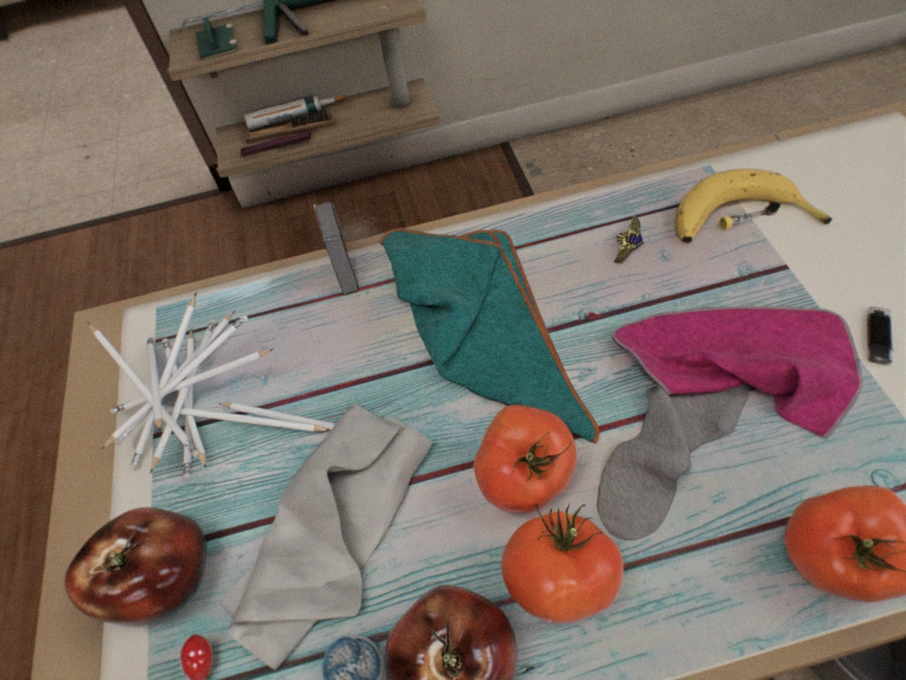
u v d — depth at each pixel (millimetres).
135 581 504
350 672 498
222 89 1830
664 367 639
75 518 621
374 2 1640
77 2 3143
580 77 2085
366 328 714
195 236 2098
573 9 1896
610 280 716
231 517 603
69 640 556
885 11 2171
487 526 573
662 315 675
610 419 619
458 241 763
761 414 606
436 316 698
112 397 699
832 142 803
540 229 771
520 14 1868
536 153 2152
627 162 2080
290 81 1860
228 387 688
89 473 648
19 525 1575
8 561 1525
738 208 756
